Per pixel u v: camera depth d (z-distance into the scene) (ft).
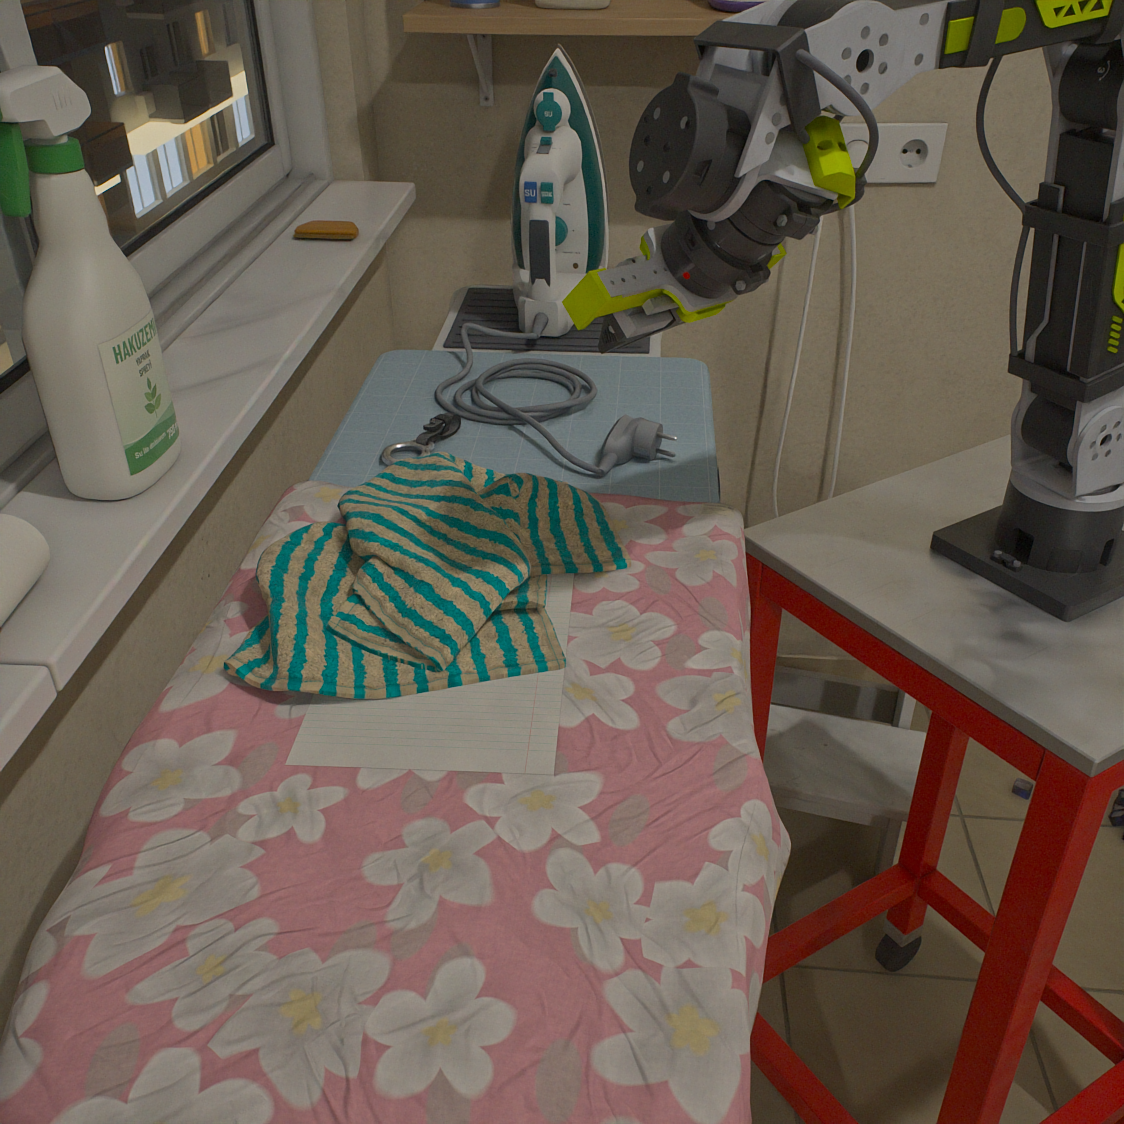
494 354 4.194
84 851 2.121
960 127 5.353
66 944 1.913
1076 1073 4.991
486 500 2.978
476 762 2.296
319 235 4.525
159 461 2.783
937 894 4.944
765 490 6.462
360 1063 1.738
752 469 6.394
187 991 1.848
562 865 2.066
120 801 2.189
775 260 2.594
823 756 5.603
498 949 1.911
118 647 3.002
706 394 3.891
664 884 2.024
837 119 2.266
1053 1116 4.102
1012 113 5.308
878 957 5.349
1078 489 2.976
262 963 1.891
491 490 3.000
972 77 5.238
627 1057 1.734
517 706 2.447
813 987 5.327
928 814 4.822
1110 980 5.387
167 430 2.807
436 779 2.257
